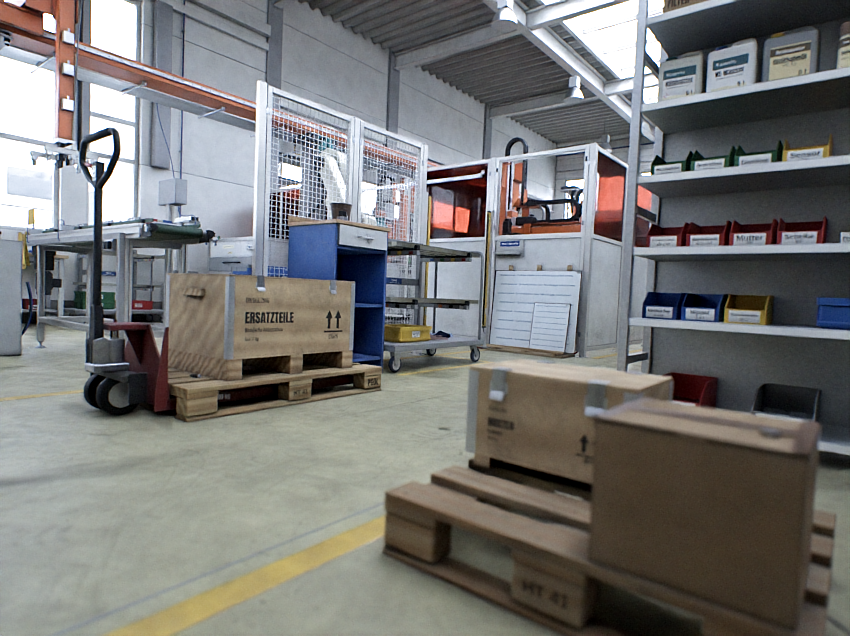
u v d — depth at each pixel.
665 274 2.735
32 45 4.919
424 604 1.029
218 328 2.563
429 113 12.947
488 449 1.402
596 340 5.875
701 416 0.949
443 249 4.371
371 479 1.701
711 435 0.821
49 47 4.947
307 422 2.392
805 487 0.738
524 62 12.172
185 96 6.092
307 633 0.928
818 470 1.993
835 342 2.309
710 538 0.811
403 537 1.182
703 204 2.623
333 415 2.546
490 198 6.247
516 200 7.324
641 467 0.873
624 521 0.890
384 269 3.898
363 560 1.187
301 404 2.758
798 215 2.386
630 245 2.456
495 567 1.180
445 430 2.352
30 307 4.568
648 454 0.866
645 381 1.287
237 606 0.997
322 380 3.045
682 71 2.431
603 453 0.912
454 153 13.822
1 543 1.196
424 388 3.373
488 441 1.401
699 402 2.311
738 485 0.787
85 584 1.049
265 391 2.753
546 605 0.970
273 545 1.239
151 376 2.454
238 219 9.127
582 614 0.931
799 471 0.742
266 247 3.805
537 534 1.024
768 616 0.766
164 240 3.913
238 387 2.484
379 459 1.907
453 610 1.013
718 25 2.381
